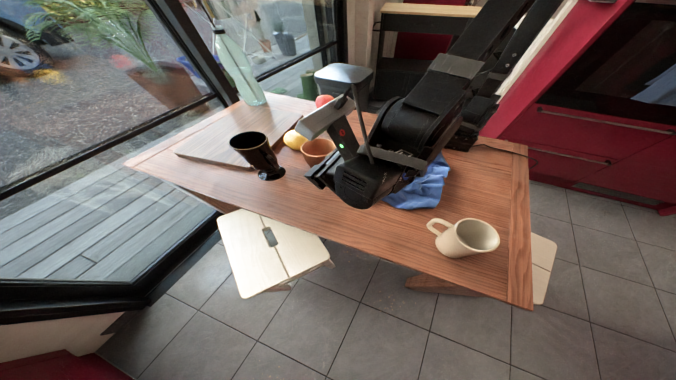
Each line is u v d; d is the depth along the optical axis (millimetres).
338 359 832
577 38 834
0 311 548
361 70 1220
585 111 946
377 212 478
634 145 998
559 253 1140
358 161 217
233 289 995
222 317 919
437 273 390
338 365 820
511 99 1299
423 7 1560
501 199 508
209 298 969
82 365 692
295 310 942
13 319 576
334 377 797
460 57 188
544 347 868
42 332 656
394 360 833
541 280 655
